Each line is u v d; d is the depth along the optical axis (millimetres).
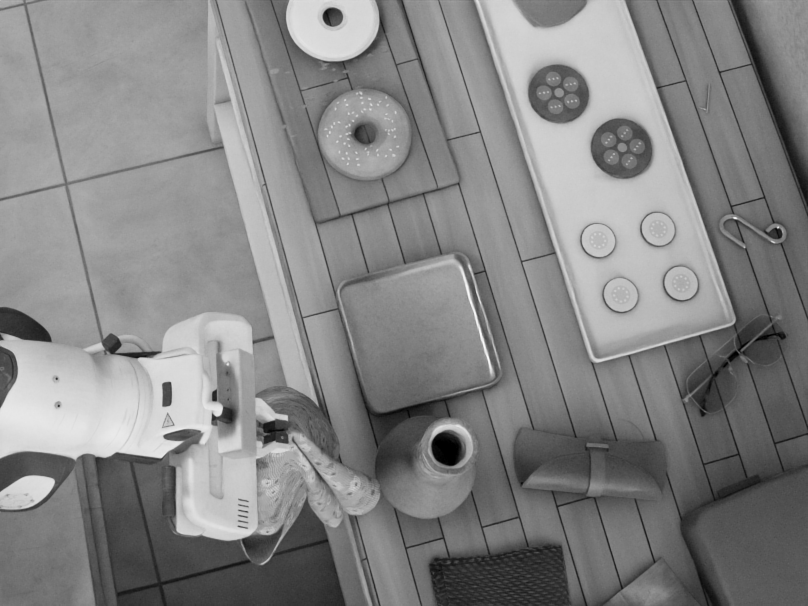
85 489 2480
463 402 1795
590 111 1912
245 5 1955
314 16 1917
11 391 1340
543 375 1806
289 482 1690
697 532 1692
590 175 1885
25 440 1364
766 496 1700
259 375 2694
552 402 1796
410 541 1741
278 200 1872
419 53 1937
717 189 1884
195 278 2749
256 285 2747
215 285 2746
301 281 1840
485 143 1900
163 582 2577
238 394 1424
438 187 1870
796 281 1846
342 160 1857
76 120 2843
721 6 1964
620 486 1728
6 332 1473
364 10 1921
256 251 2543
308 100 1900
